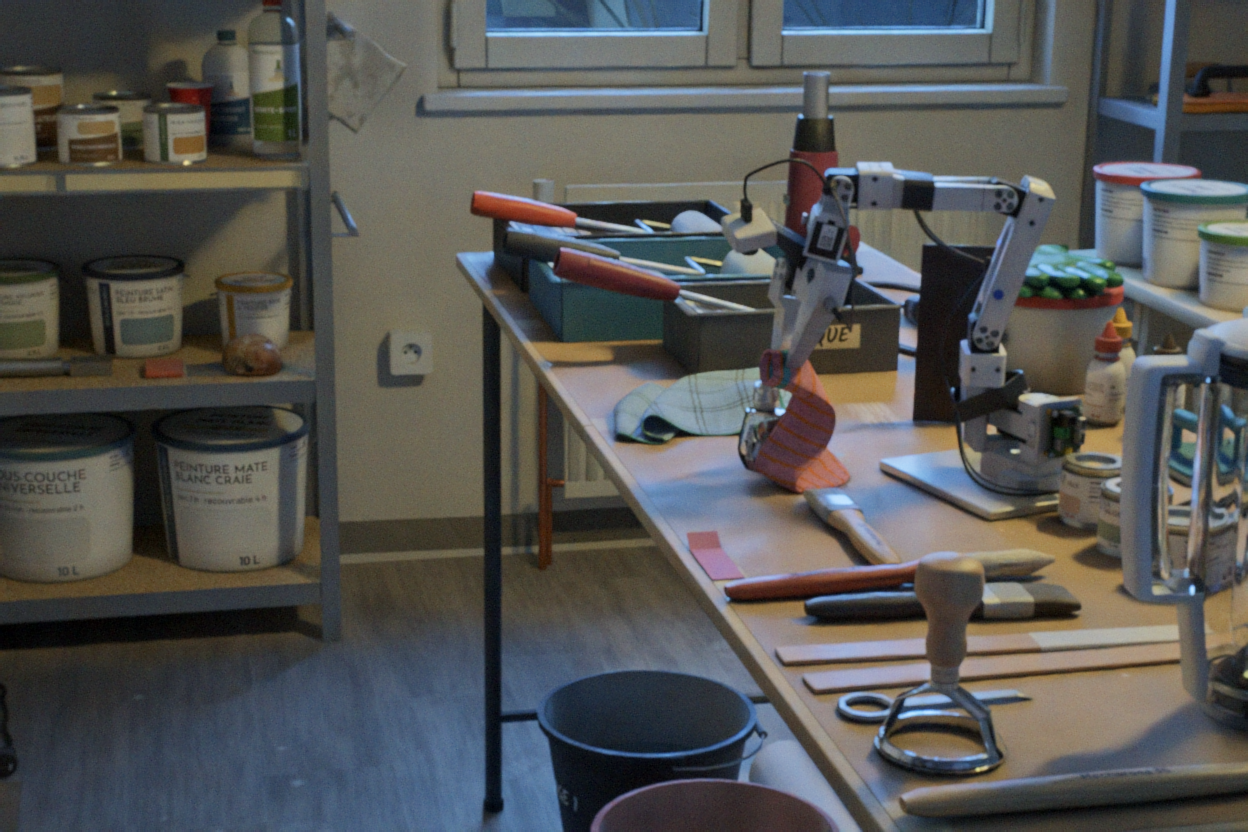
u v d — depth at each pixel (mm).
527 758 3148
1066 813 1179
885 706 1322
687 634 3659
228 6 3693
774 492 1769
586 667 3504
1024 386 1774
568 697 2819
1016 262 1728
